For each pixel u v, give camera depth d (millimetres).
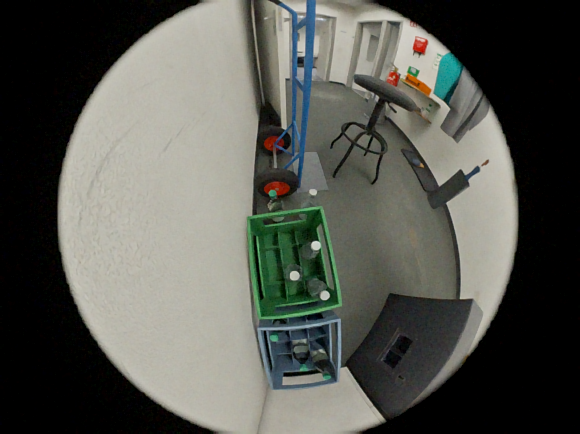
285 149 914
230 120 399
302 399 154
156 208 124
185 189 194
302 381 290
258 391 170
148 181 107
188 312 139
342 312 562
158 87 64
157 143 111
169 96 97
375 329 457
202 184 254
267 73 731
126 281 53
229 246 375
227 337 215
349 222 761
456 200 590
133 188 82
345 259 679
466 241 439
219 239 318
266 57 557
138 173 87
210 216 284
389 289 585
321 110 1314
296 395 185
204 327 159
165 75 61
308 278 557
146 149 93
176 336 87
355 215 777
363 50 924
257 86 972
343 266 664
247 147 676
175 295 127
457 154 449
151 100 66
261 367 312
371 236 723
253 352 314
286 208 801
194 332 128
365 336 478
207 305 198
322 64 1853
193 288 175
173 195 162
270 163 941
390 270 632
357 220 764
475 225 328
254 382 194
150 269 97
